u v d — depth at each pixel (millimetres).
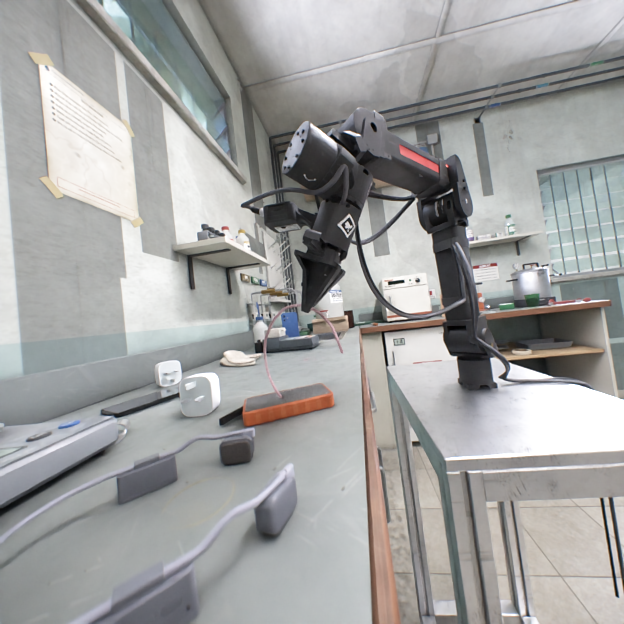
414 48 1613
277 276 1910
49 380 456
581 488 267
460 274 449
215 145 1172
